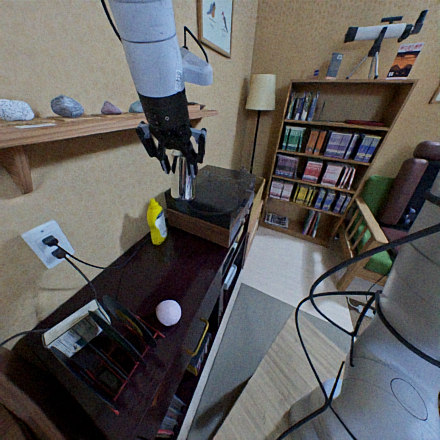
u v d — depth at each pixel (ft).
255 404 1.327
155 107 0.755
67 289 1.700
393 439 0.556
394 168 4.714
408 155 4.464
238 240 3.532
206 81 0.770
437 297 0.390
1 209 1.163
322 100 4.679
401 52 3.499
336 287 4.667
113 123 1.245
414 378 0.650
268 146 5.942
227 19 3.144
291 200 5.850
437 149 3.721
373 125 4.028
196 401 2.827
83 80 1.409
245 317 3.924
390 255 3.816
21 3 1.035
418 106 3.994
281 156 5.253
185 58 0.787
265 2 4.311
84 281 1.846
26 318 1.444
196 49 2.617
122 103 1.757
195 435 2.532
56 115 1.307
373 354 0.736
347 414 0.681
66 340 1.233
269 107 4.677
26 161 1.008
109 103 1.426
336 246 5.999
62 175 1.434
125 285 1.833
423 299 0.419
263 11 4.404
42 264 1.456
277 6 4.250
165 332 1.483
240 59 4.230
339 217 5.406
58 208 1.464
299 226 6.468
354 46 3.998
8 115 0.950
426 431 0.549
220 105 3.828
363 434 0.638
